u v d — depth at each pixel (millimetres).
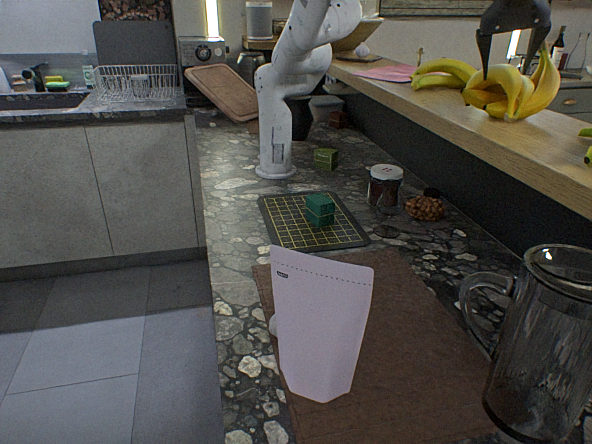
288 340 548
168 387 1671
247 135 1619
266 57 2542
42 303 2110
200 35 2154
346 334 514
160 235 2282
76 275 2321
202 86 1750
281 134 1193
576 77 2605
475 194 1005
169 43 2328
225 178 1241
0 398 1616
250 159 1386
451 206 1095
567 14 2856
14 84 2239
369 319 703
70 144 1958
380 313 717
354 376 597
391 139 1412
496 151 695
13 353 1817
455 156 1068
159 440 1473
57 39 2257
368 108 1573
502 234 927
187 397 1631
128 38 2276
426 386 584
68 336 1911
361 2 2519
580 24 2913
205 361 1791
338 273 485
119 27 2252
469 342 659
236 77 1920
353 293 489
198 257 2466
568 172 579
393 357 630
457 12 2648
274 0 2407
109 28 2243
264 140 1210
